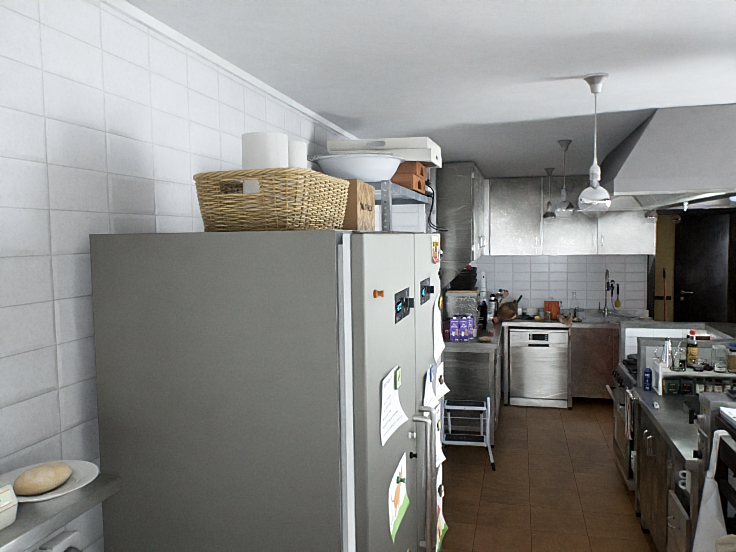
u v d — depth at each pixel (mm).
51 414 1345
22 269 1266
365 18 1722
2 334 1217
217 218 1402
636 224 6248
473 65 2217
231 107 2184
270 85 2463
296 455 1293
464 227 5093
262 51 2012
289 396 1287
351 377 1252
